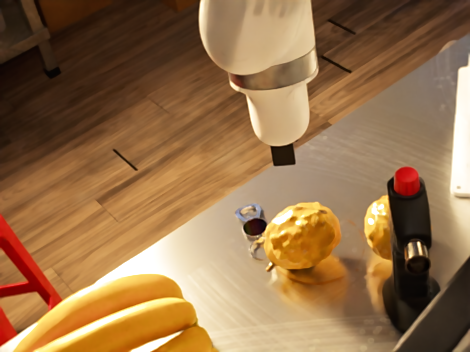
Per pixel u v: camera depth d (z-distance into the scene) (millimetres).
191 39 2630
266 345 754
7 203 2199
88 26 2799
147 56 2602
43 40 2509
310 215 773
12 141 2399
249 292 803
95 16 2839
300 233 766
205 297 808
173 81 2479
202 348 705
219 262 838
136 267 852
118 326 685
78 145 2330
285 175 915
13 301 1938
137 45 2659
